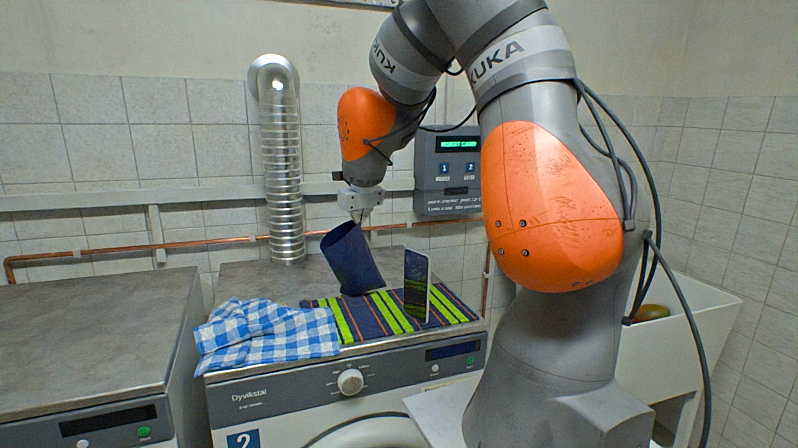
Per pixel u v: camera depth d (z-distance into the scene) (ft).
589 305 1.773
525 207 1.461
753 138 4.899
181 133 3.790
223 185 4.008
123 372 2.412
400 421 2.953
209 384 2.444
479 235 5.294
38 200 3.466
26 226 3.587
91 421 2.247
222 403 2.491
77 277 3.841
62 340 2.715
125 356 2.561
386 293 3.460
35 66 3.313
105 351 2.607
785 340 4.770
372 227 4.624
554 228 1.416
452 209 4.638
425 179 4.411
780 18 4.574
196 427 3.158
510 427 1.829
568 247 1.418
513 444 1.816
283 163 3.718
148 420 2.361
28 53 3.275
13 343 2.670
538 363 1.732
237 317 2.703
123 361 2.512
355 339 2.776
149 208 3.798
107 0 3.348
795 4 4.441
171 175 3.863
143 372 2.415
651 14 5.242
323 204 4.456
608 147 1.506
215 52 3.715
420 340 2.883
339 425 2.897
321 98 4.127
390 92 2.398
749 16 4.850
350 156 2.842
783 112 4.603
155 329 2.869
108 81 3.488
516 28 1.627
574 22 4.892
